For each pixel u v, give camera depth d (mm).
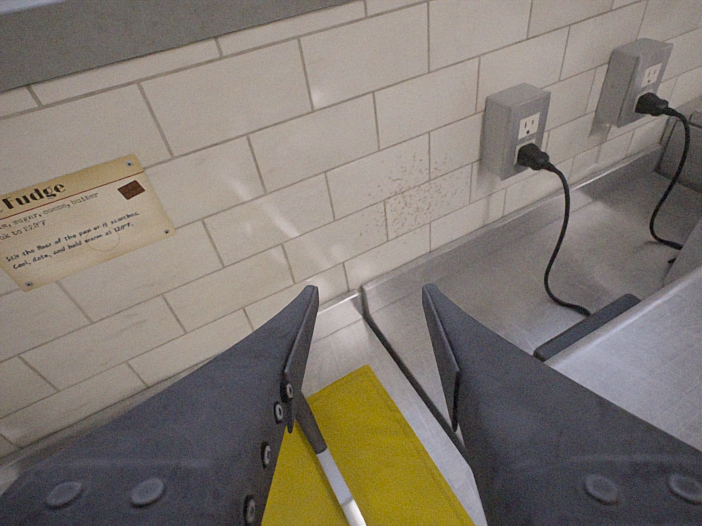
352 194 574
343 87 482
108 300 489
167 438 74
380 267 686
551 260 649
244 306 595
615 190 876
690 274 519
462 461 531
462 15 504
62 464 68
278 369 98
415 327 683
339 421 583
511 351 102
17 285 432
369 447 554
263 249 554
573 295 696
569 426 75
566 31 596
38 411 528
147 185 437
